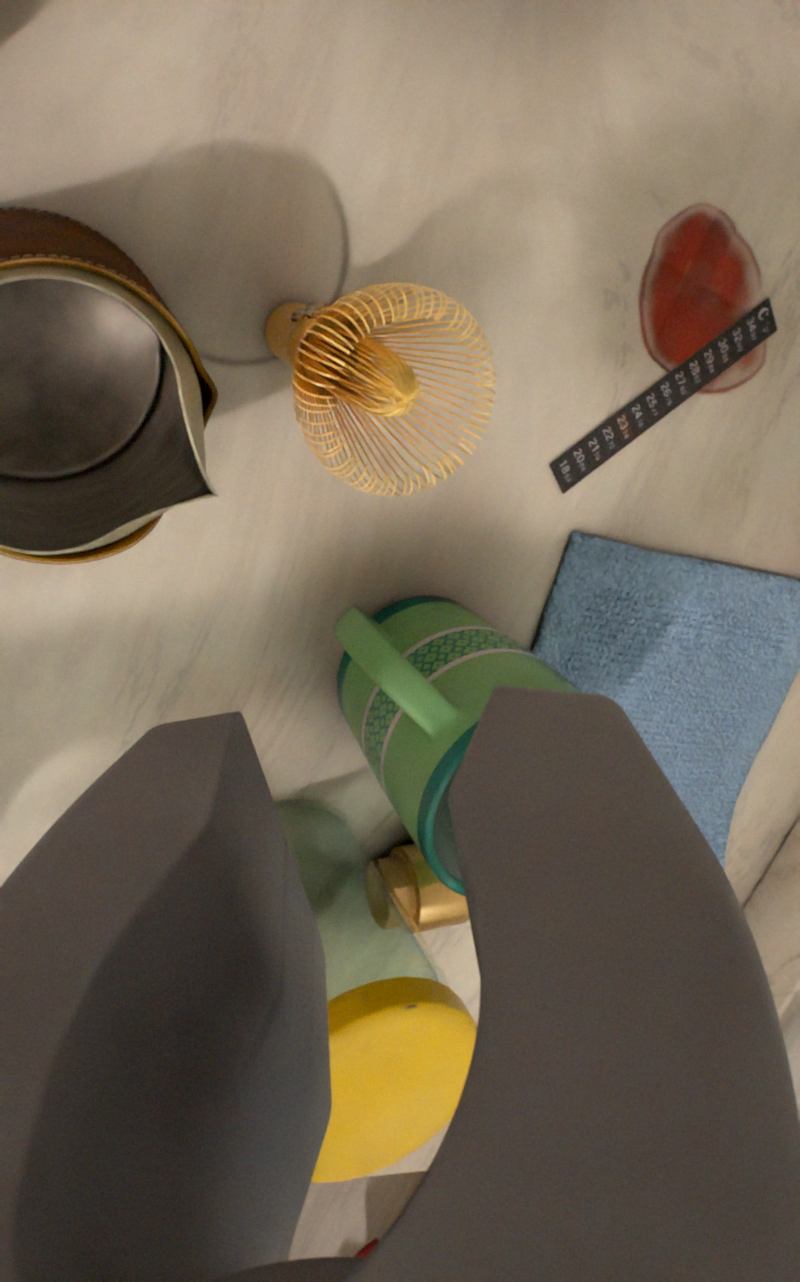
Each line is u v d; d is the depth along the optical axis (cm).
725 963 7.8
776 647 53.0
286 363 35.3
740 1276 5.9
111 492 30.5
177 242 32.1
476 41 33.1
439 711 33.2
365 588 40.9
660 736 52.5
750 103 38.4
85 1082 8.4
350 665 40.7
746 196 40.1
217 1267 11.1
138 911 9.4
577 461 42.4
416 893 45.1
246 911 11.5
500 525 42.3
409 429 38.5
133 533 26.7
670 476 45.1
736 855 60.8
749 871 62.2
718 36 36.6
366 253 34.8
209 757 11.7
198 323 33.5
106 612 36.7
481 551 42.5
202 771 11.4
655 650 49.3
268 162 32.1
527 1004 7.7
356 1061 33.5
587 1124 6.8
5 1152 7.4
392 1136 36.3
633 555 45.7
